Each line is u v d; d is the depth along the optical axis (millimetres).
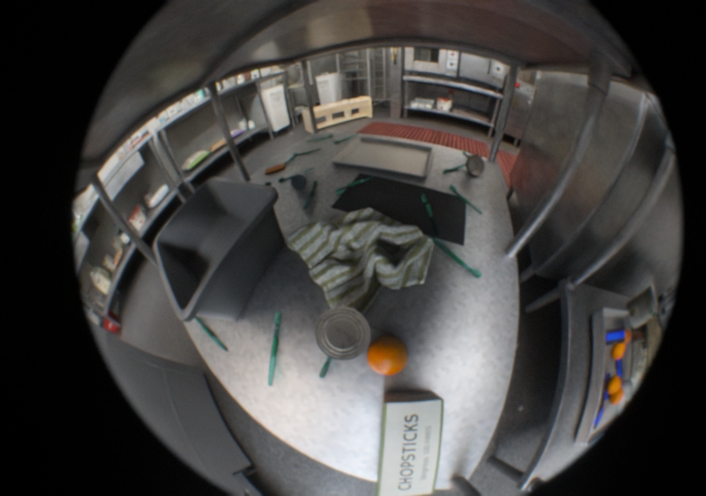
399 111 2076
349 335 232
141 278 469
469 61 1231
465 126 2081
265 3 83
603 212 187
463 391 221
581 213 261
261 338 299
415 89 2234
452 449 121
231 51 203
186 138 1087
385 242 456
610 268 228
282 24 174
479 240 481
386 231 437
